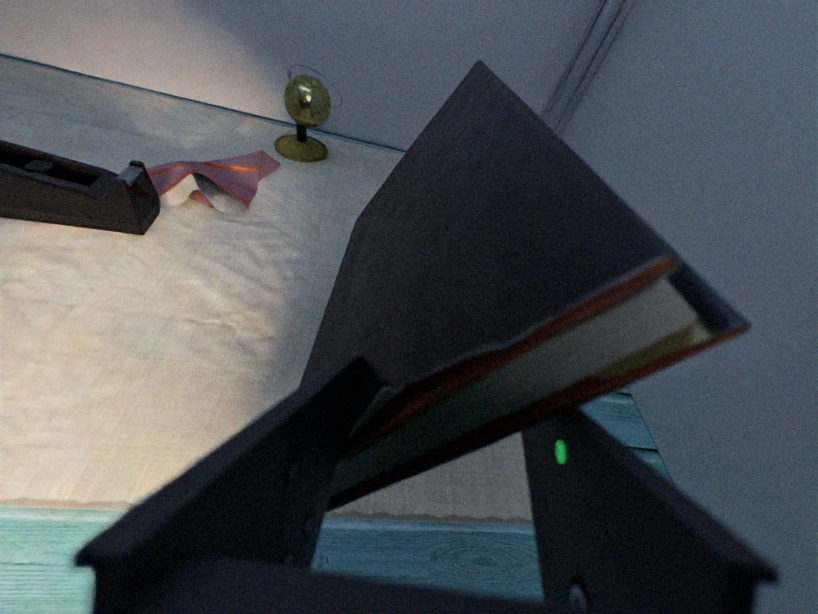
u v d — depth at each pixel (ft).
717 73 1.260
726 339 0.175
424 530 0.912
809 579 0.830
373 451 0.307
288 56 2.039
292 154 2.005
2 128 1.574
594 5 1.869
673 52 1.472
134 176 1.230
